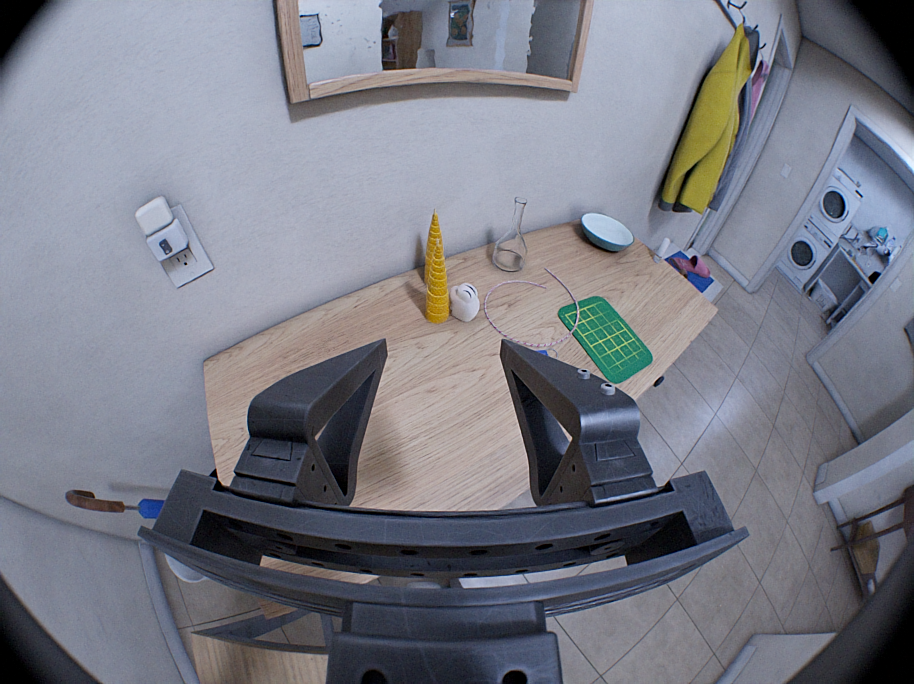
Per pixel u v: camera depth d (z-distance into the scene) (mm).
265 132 272
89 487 392
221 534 57
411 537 55
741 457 1108
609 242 630
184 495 54
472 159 470
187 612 627
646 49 379
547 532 55
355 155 366
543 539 54
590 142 560
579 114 482
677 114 599
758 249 1739
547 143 513
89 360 277
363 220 457
